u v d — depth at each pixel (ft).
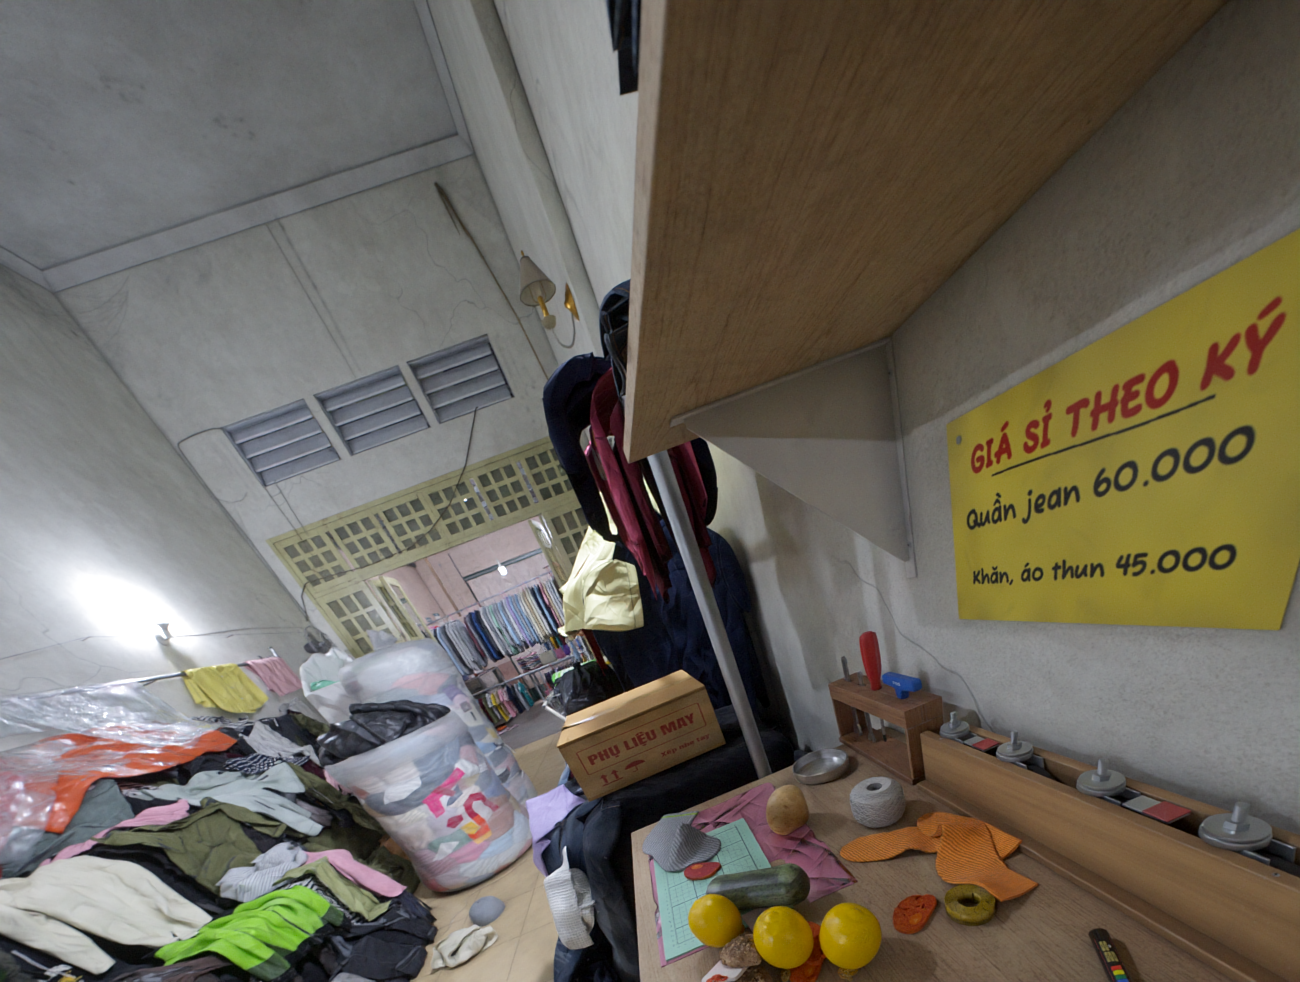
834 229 0.968
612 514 3.315
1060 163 1.049
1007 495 1.540
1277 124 0.780
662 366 1.271
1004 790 1.737
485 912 7.493
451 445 14.740
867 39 0.603
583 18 3.052
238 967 5.261
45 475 9.698
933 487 1.842
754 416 1.765
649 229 0.777
